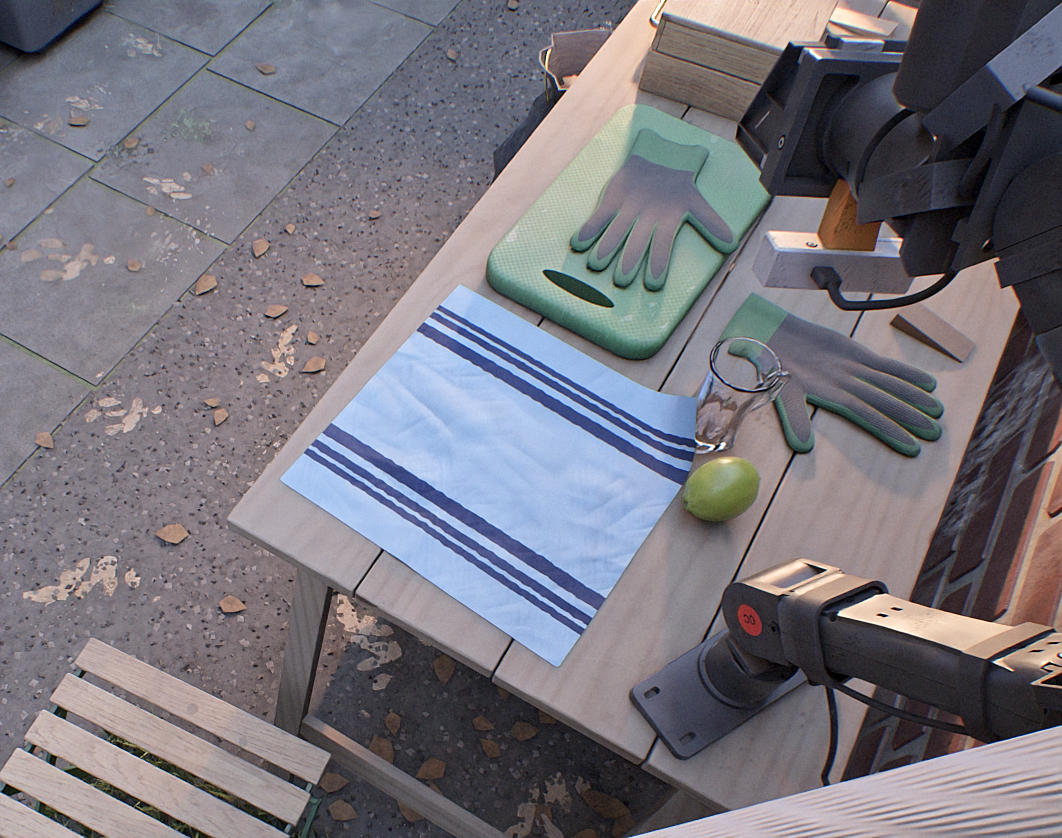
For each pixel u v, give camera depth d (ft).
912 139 1.374
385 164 7.048
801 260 1.672
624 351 2.982
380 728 4.995
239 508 2.749
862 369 2.953
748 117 1.867
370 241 6.667
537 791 4.844
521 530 2.712
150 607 5.317
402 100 7.395
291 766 3.349
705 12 3.372
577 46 5.504
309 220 6.761
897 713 1.827
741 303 3.140
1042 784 0.218
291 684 3.944
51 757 3.739
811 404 2.945
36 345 6.190
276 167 7.009
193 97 7.373
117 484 5.689
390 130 7.228
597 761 4.923
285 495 2.771
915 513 2.761
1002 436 3.475
